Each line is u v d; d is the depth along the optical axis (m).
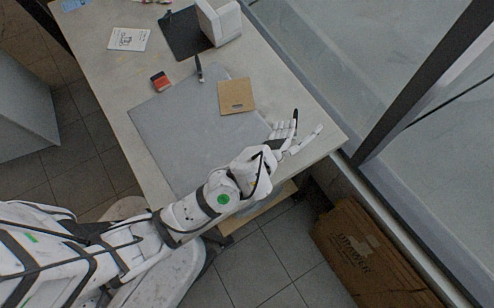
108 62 1.053
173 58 1.037
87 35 1.109
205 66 1.011
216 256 1.534
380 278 1.164
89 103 1.986
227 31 0.991
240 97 0.942
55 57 2.160
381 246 1.099
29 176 1.815
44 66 2.135
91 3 1.168
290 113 0.910
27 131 1.705
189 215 0.629
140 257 0.637
